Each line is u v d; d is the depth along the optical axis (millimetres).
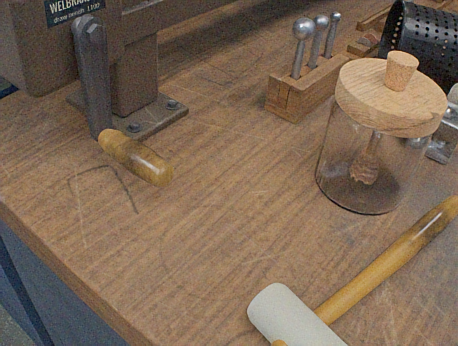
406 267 383
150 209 414
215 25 724
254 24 739
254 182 451
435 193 459
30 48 330
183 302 345
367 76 385
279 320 301
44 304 671
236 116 533
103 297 344
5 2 306
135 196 425
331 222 418
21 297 820
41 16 321
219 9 778
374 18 731
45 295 620
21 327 1114
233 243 392
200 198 430
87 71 363
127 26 419
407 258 367
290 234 404
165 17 454
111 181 438
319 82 523
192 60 628
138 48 454
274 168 469
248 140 501
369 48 646
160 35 683
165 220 406
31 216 396
